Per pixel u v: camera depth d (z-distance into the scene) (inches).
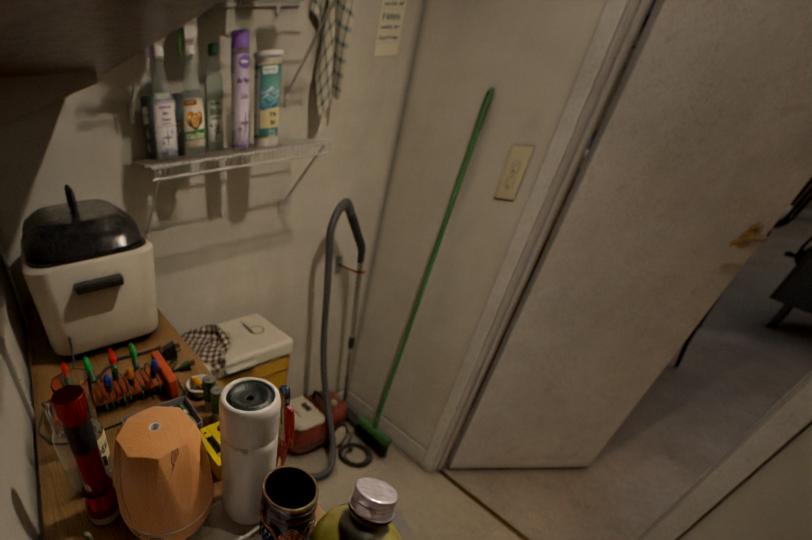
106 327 38.82
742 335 107.71
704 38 39.80
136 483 18.34
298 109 55.84
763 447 37.66
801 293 102.31
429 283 67.17
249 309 70.52
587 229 50.91
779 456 37.20
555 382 64.85
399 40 57.04
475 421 70.69
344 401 89.20
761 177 46.46
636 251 52.13
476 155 54.84
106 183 50.04
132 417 20.33
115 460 19.37
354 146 62.80
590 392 65.59
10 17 10.45
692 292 54.86
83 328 37.81
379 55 56.89
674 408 87.22
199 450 19.54
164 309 63.01
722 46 40.07
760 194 47.48
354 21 53.02
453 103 55.83
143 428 19.22
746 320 113.62
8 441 23.10
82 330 37.88
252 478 19.96
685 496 44.12
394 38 56.56
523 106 48.37
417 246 67.42
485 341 60.76
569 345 60.76
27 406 32.13
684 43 40.10
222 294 66.36
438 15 54.57
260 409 17.91
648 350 60.46
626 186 47.82
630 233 50.88
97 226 35.20
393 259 72.86
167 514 18.99
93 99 45.01
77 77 22.92
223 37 47.42
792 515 37.42
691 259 52.31
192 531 20.64
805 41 39.49
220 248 61.76
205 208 57.37
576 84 43.06
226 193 57.59
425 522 69.55
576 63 42.95
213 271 63.33
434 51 56.34
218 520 22.93
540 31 45.02
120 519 23.64
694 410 86.21
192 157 45.85
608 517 67.37
